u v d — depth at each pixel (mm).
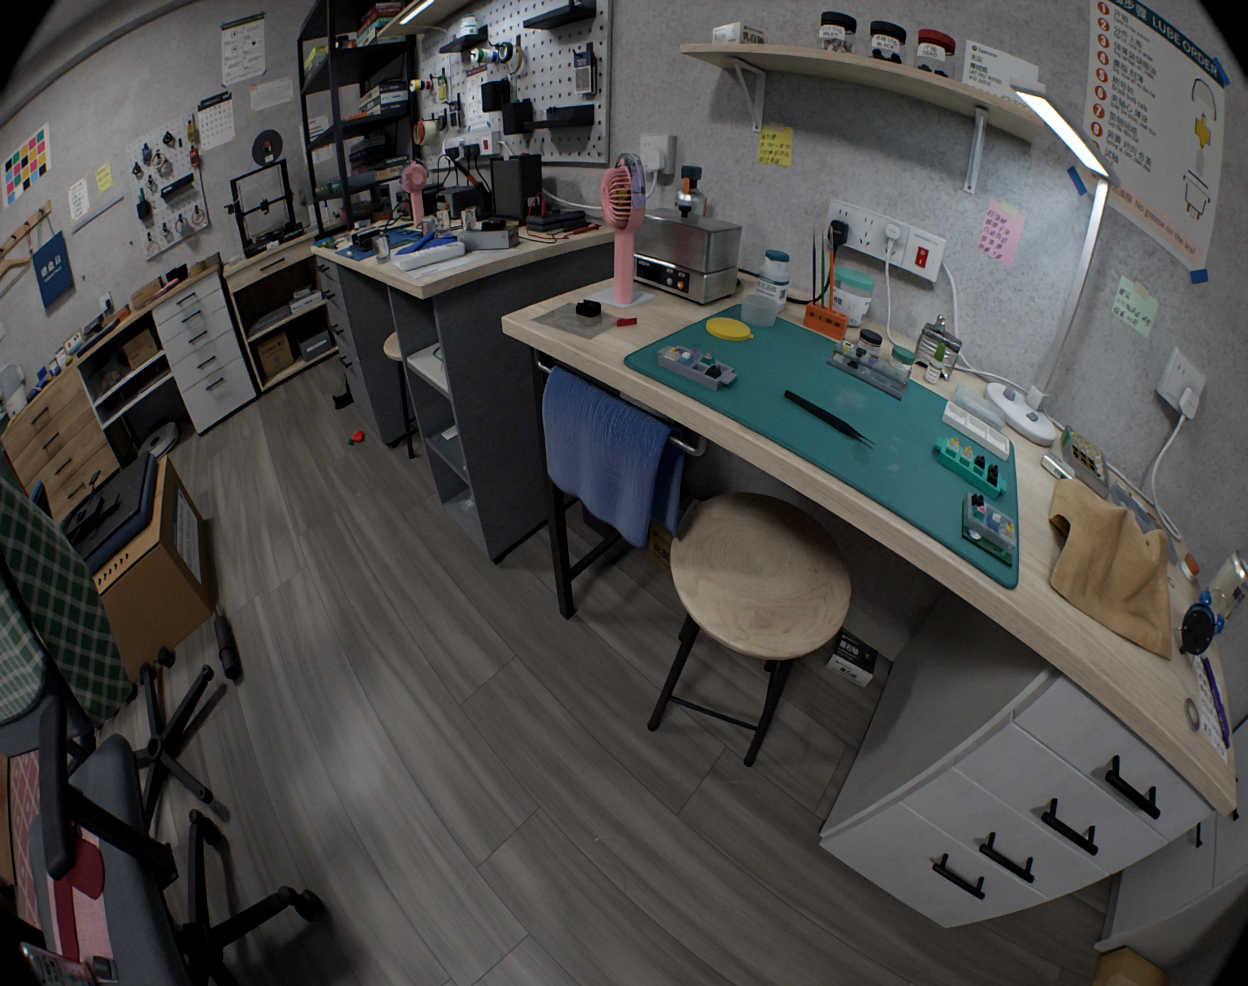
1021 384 565
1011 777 332
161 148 997
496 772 846
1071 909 428
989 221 486
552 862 722
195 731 738
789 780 844
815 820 774
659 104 797
